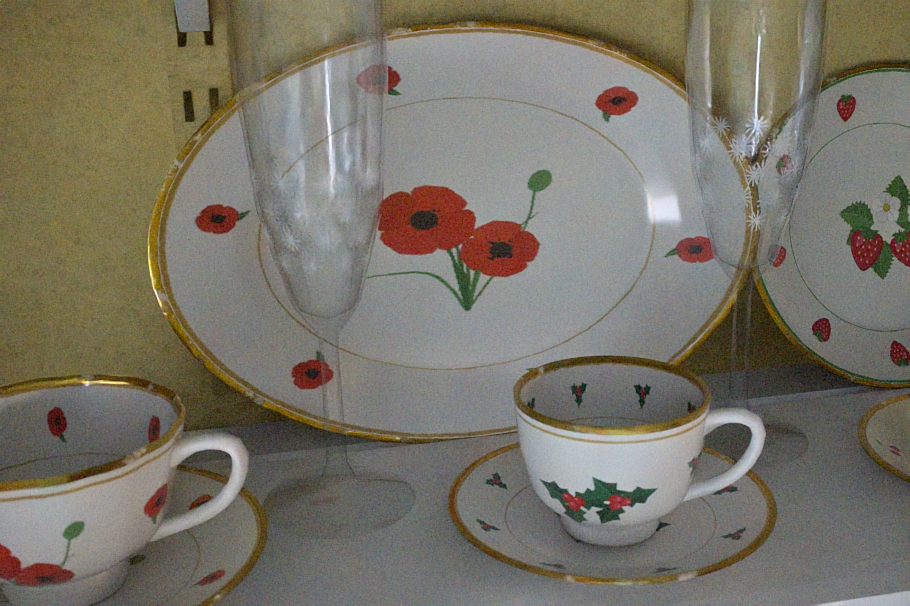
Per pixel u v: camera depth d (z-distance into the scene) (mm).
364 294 534
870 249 583
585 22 541
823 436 520
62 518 356
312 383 520
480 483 453
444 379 539
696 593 400
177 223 500
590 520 408
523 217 546
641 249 558
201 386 542
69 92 502
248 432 542
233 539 414
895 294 586
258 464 509
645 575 383
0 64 493
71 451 432
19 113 501
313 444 527
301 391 518
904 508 454
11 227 514
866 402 555
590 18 541
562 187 548
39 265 521
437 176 536
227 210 509
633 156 550
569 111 542
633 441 389
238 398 548
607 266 556
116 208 521
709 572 382
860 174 582
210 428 549
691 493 419
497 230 544
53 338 532
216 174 503
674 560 404
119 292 532
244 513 427
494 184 541
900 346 581
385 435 524
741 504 433
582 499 403
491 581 412
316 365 523
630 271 558
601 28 544
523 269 548
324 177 407
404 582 413
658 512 407
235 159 505
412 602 400
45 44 495
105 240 524
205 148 499
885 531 437
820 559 419
